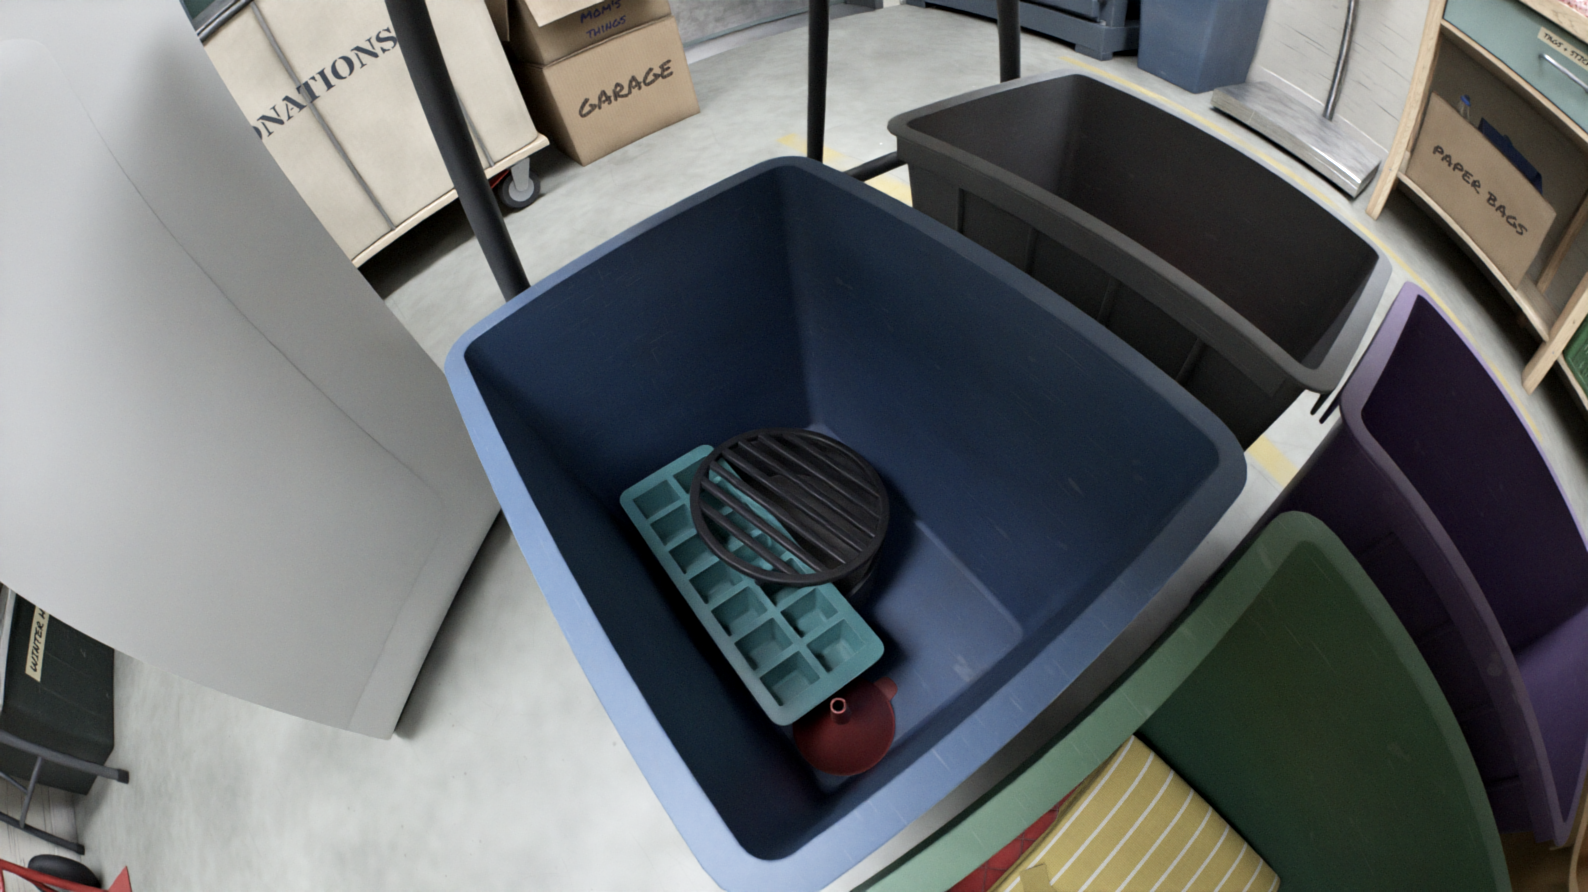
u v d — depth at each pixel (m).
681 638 0.421
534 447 0.392
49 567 0.169
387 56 0.619
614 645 0.245
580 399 0.453
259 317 0.307
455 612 0.641
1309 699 0.239
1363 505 0.244
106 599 0.223
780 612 0.454
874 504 0.549
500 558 0.663
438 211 1.189
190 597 0.299
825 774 0.497
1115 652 0.500
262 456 0.343
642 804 0.514
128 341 0.203
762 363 0.547
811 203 0.408
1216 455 0.235
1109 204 0.539
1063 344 0.292
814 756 0.490
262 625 0.370
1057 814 0.351
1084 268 0.359
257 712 0.630
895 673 0.526
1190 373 0.333
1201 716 0.341
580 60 0.900
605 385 0.458
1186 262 0.499
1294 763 0.264
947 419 0.441
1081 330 0.276
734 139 1.047
